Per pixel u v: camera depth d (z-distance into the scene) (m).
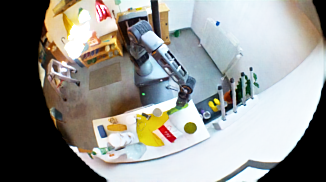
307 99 0.139
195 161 0.297
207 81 1.726
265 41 0.887
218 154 0.282
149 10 1.511
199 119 0.631
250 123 0.422
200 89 1.631
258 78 1.092
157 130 0.537
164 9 1.543
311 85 0.162
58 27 0.874
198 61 1.972
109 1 1.258
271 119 0.284
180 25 2.380
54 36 0.887
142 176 0.208
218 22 1.477
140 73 0.770
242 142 0.277
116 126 0.503
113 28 1.679
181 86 0.458
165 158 0.443
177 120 0.620
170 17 2.088
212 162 0.235
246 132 0.346
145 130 0.555
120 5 1.417
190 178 0.166
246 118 0.554
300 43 0.484
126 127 0.523
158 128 0.550
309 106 0.101
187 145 0.515
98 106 1.254
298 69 0.482
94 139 0.880
